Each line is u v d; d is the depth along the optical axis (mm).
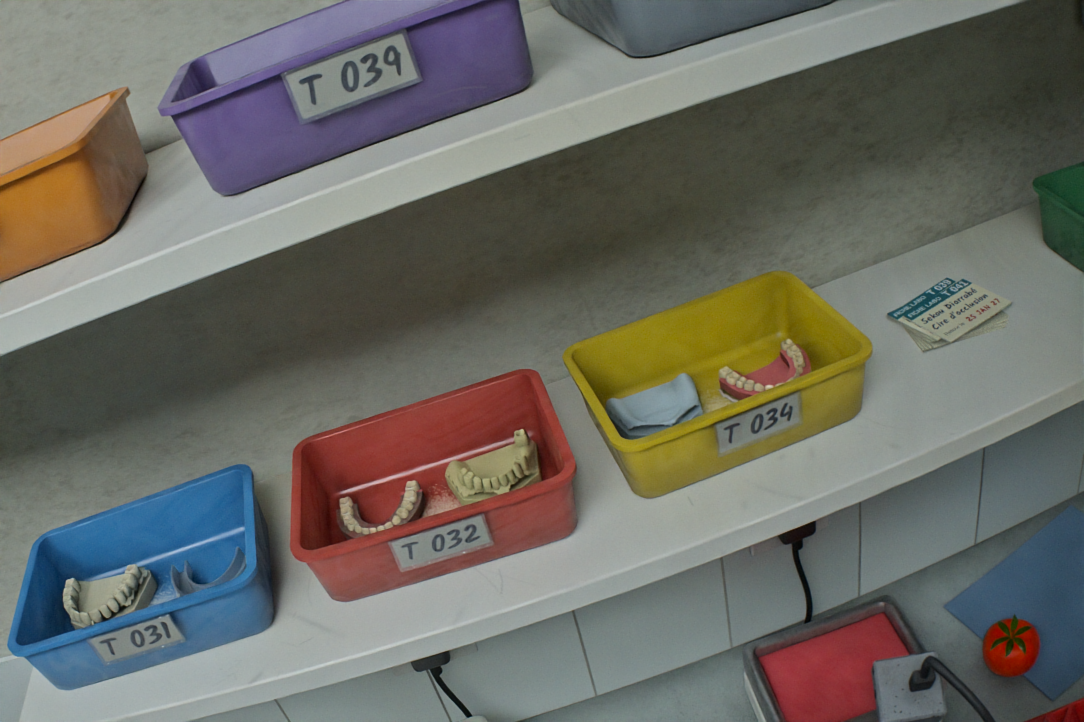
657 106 392
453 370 709
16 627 595
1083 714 434
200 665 584
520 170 635
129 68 591
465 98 425
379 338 693
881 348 588
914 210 656
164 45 585
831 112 617
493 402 648
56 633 639
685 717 825
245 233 415
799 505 507
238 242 417
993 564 799
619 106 392
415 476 668
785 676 749
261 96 418
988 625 744
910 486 783
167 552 692
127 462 738
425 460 669
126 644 571
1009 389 501
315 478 664
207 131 426
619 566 526
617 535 548
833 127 623
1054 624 705
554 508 544
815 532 801
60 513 760
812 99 612
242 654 580
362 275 669
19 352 687
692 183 642
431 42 409
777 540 795
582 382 602
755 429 527
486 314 687
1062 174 575
